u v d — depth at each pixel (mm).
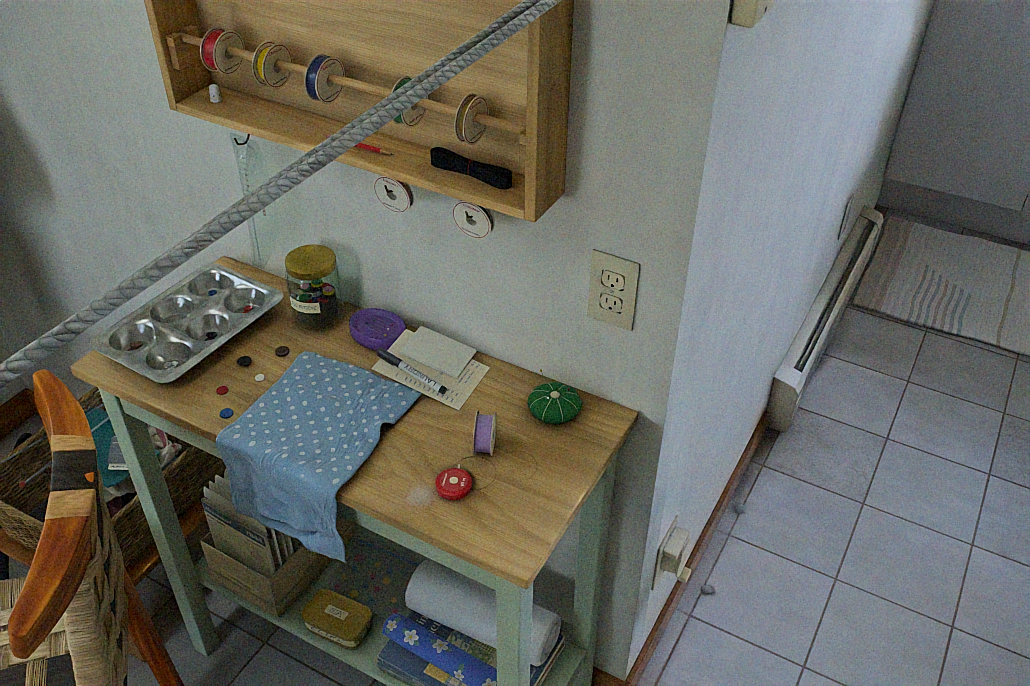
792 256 2018
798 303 2364
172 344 1501
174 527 1765
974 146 3037
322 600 1801
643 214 1228
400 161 1301
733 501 2338
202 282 1638
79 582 1185
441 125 1300
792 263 2051
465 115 1179
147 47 1516
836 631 2064
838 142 2072
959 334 2817
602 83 1149
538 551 1232
